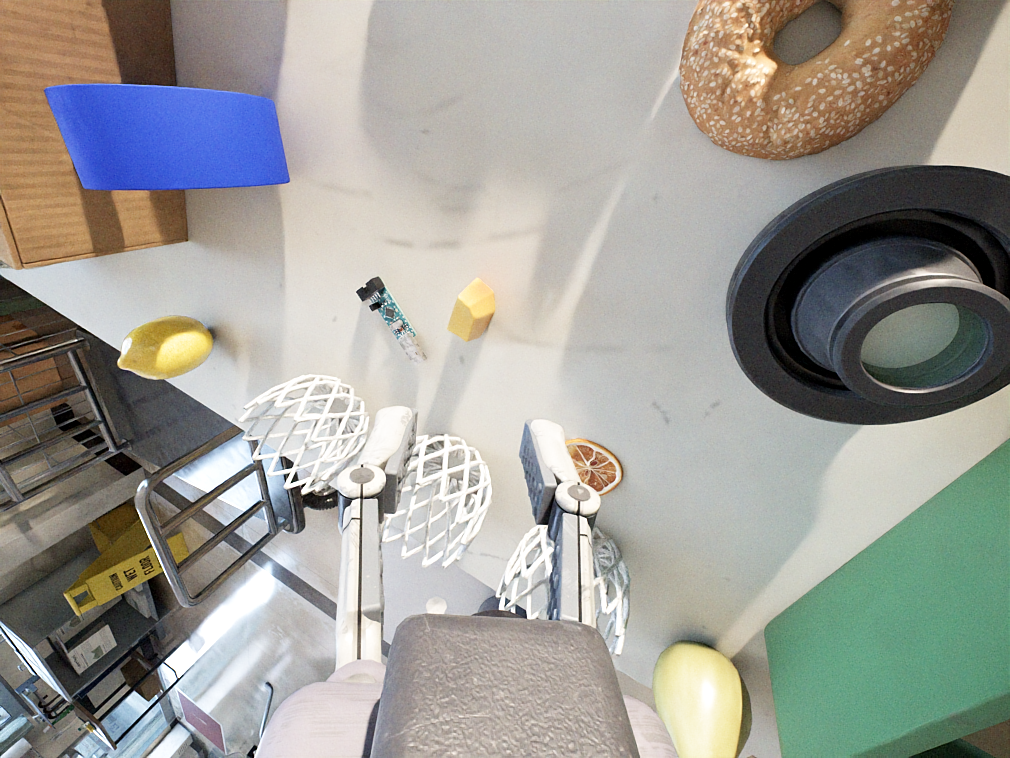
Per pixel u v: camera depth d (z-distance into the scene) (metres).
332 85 0.272
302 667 3.154
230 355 0.442
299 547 2.349
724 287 0.230
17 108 0.255
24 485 1.979
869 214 0.163
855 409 0.193
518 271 0.274
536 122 0.233
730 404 0.255
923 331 0.156
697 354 0.251
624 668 0.399
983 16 0.158
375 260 0.316
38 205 0.286
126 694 4.084
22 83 0.252
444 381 0.339
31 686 3.385
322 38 0.261
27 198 0.279
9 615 2.867
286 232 0.340
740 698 0.304
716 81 0.176
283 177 0.279
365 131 0.276
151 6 0.286
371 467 0.111
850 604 0.246
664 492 0.300
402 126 0.265
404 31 0.241
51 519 2.374
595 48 0.209
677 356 0.256
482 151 0.251
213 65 0.301
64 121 0.219
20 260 0.294
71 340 1.872
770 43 0.171
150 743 5.974
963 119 0.170
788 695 0.258
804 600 0.282
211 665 4.195
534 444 0.133
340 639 0.074
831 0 0.164
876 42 0.154
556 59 0.217
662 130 0.212
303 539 2.290
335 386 0.361
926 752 0.271
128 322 0.497
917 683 0.192
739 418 0.257
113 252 0.341
